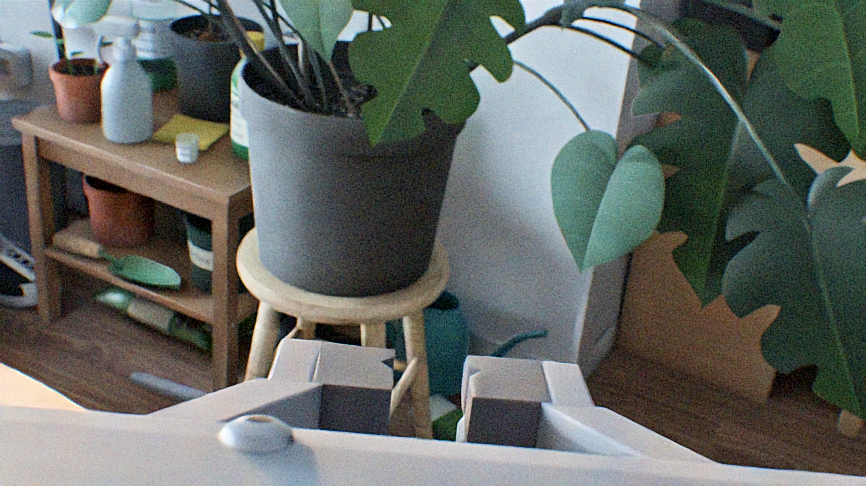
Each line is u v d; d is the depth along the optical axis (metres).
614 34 1.729
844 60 0.963
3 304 2.135
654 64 1.237
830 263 0.979
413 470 0.092
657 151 1.133
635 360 2.167
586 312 1.945
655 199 1.100
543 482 0.092
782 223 0.994
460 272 2.045
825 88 0.966
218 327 1.869
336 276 1.479
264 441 0.093
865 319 0.974
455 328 1.955
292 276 1.501
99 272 1.973
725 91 1.038
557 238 1.916
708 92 1.110
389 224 1.450
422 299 1.523
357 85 1.580
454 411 1.938
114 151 1.838
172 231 2.122
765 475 0.099
